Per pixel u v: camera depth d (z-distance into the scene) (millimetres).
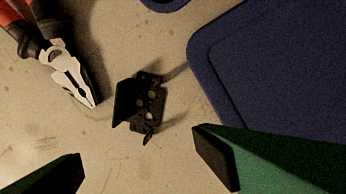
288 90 223
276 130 233
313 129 226
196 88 252
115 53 262
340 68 211
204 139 64
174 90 257
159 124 267
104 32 260
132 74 263
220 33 224
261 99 230
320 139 225
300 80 219
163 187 285
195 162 269
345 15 202
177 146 270
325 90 217
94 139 291
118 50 261
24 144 315
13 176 331
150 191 290
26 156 319
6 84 301
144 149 280
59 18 245
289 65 219
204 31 226
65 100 288
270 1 209
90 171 302
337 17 203
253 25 218
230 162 50
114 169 294
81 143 296
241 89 232
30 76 291
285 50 217
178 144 269
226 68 231
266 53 221
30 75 291
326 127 223
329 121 221
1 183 339
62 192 58
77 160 74
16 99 303
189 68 249
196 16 237
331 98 217
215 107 239
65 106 290
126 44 258
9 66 295
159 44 250
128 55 260
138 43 255
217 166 56
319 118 223
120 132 282
